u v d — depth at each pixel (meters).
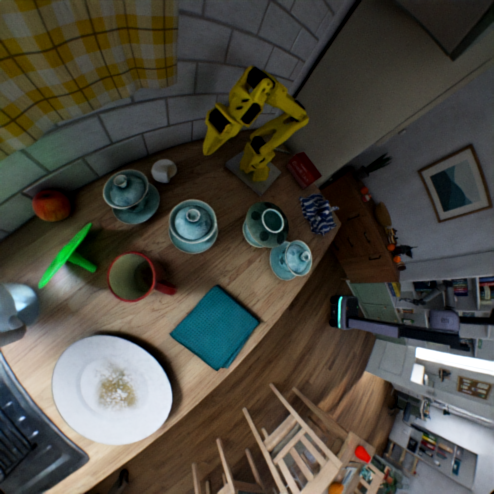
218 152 0.412
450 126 0.449
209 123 0.188
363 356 1.678
